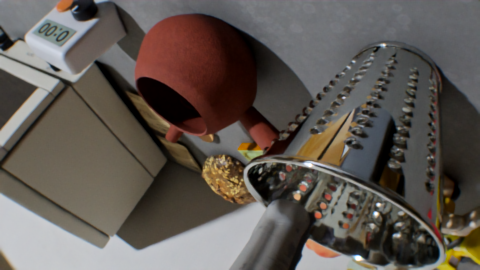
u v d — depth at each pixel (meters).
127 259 0.580
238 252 0.542
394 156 0.116
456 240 0.270
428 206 0.111
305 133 0.135
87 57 0.289
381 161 0.114
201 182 0.640
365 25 0.173
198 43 0.208
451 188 0.227
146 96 0.265
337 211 0.198
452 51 0.153
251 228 0.561
